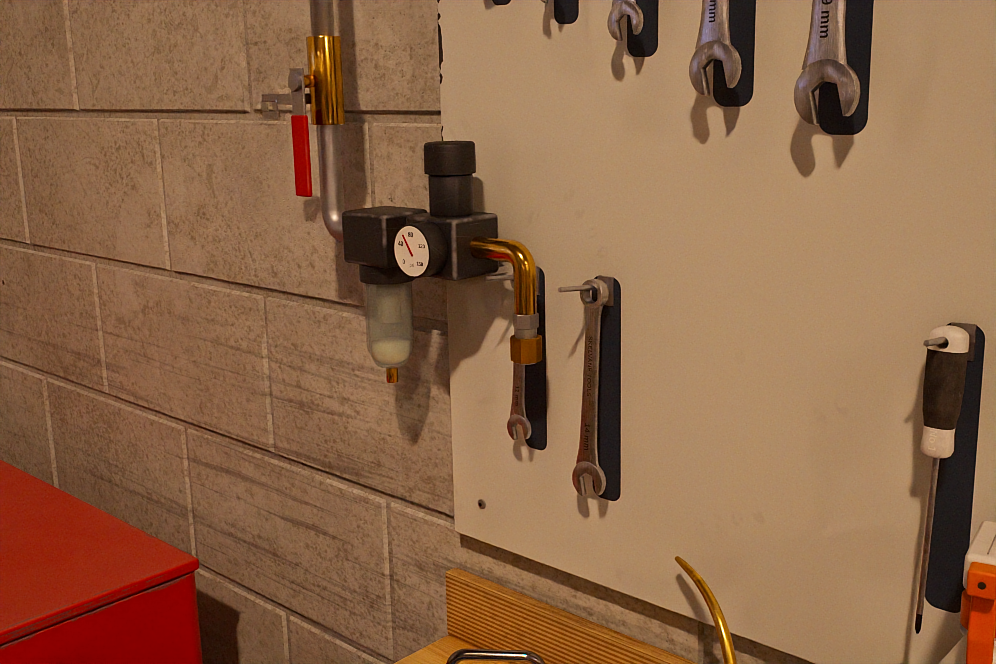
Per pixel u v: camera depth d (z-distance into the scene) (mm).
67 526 1402
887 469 769
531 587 1070
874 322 756
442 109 1004
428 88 1045
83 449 1697
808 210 775
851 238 757
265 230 1266
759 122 789
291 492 1326
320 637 1339
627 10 817
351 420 1217
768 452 833
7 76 1647
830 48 712
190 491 1502
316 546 1310
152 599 1261
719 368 849
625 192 881
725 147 812
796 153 774
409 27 1048
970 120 689
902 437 757
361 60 1103
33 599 1205
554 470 988
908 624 779
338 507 1265
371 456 1204
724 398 851
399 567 1207
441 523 1147
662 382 889
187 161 1352
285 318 1269
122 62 1415
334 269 1191
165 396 1492
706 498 879
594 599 1015
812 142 764
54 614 1175
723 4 761
